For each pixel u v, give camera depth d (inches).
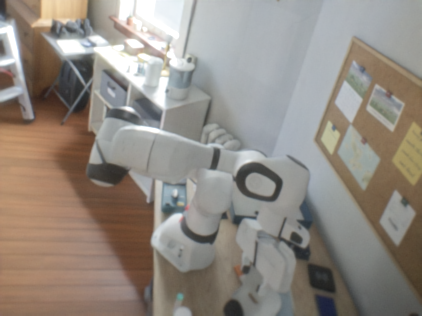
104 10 129.19
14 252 72.05
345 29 57.45
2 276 67.28
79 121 117.58
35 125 110.87
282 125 75.96
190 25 94.36
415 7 43.21
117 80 103.30
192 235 43.88
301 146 66.45
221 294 42.85
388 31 47.35
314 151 61.63
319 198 58.05
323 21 64.85
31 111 109.26
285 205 32.54
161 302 40.51
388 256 41.93
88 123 117.59
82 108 121.33
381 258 42.97
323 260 50.61
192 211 43.33
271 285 30.72
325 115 58.75
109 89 101.64
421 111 39.44
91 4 136.38
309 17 68.32
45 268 70.37
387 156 43.59
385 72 46.02
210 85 91.51
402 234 39.57
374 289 43.38
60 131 110.70
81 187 91.53
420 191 38.09
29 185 88.63
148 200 91.09
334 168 54.05
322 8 65.89
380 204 43.63
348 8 57.45
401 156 41.32
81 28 117.00
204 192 38.45
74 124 115.51
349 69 53.91
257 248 33.24
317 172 59.74
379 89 46.64
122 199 90.70
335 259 51.71
